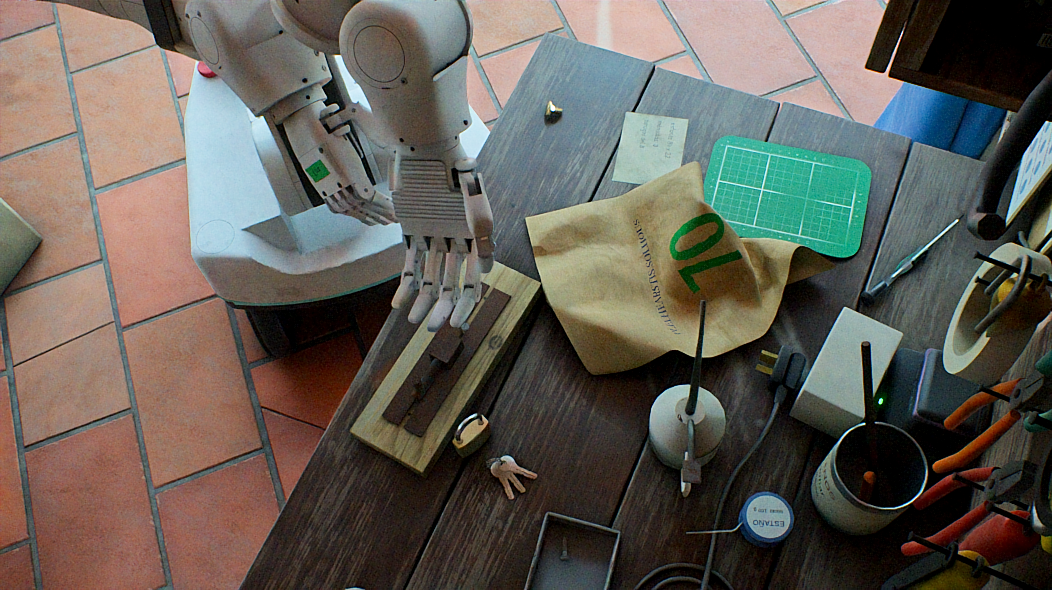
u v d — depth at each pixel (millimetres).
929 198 1045
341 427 976
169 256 1986
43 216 2056
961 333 770
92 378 1872
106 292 1958
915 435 887
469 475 943
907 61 636
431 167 772
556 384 980
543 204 1079
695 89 1135
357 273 1607
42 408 1851
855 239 1026
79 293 1962
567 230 1052
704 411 866
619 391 971
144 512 1740
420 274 836
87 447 1806
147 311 1930
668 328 985
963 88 636
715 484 921
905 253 1017
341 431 975
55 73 2239
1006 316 626
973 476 670
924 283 999
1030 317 619
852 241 1025
